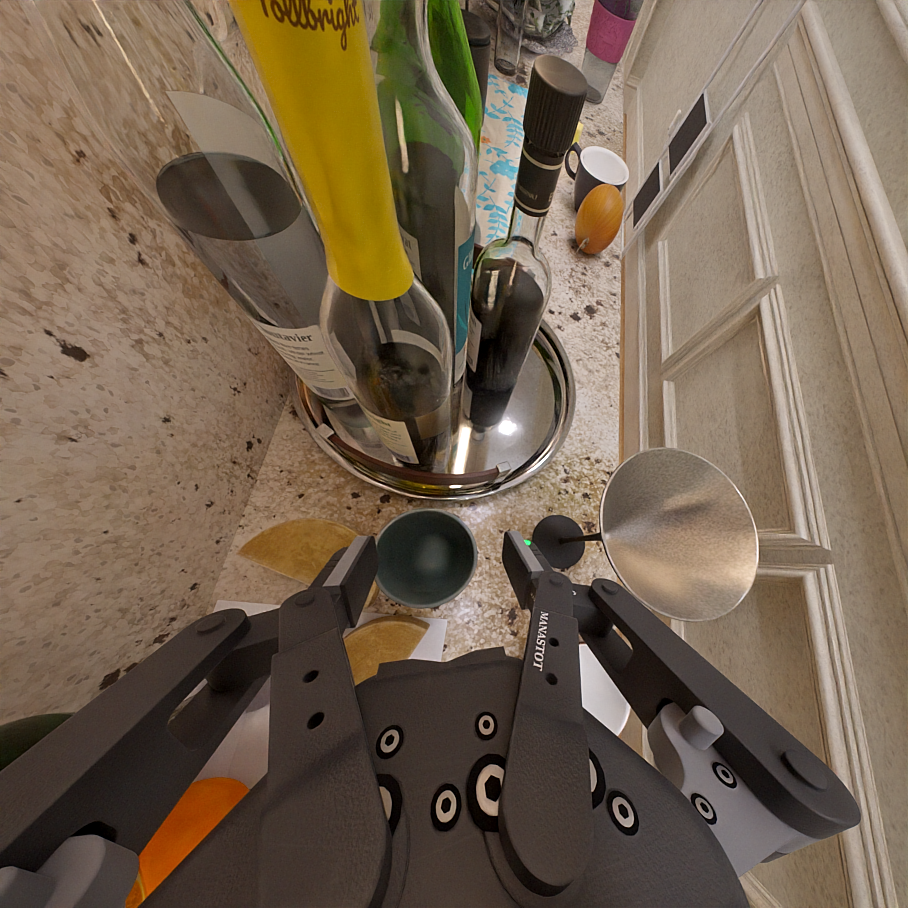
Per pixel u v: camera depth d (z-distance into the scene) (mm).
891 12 657
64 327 128
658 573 170
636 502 188
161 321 166
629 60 2054
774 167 913
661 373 1298
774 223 880
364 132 66
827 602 600
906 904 456
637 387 1457
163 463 180
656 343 1384
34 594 133
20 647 132
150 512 177
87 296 134
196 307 184
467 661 57
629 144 2122
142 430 165
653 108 1857
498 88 486
